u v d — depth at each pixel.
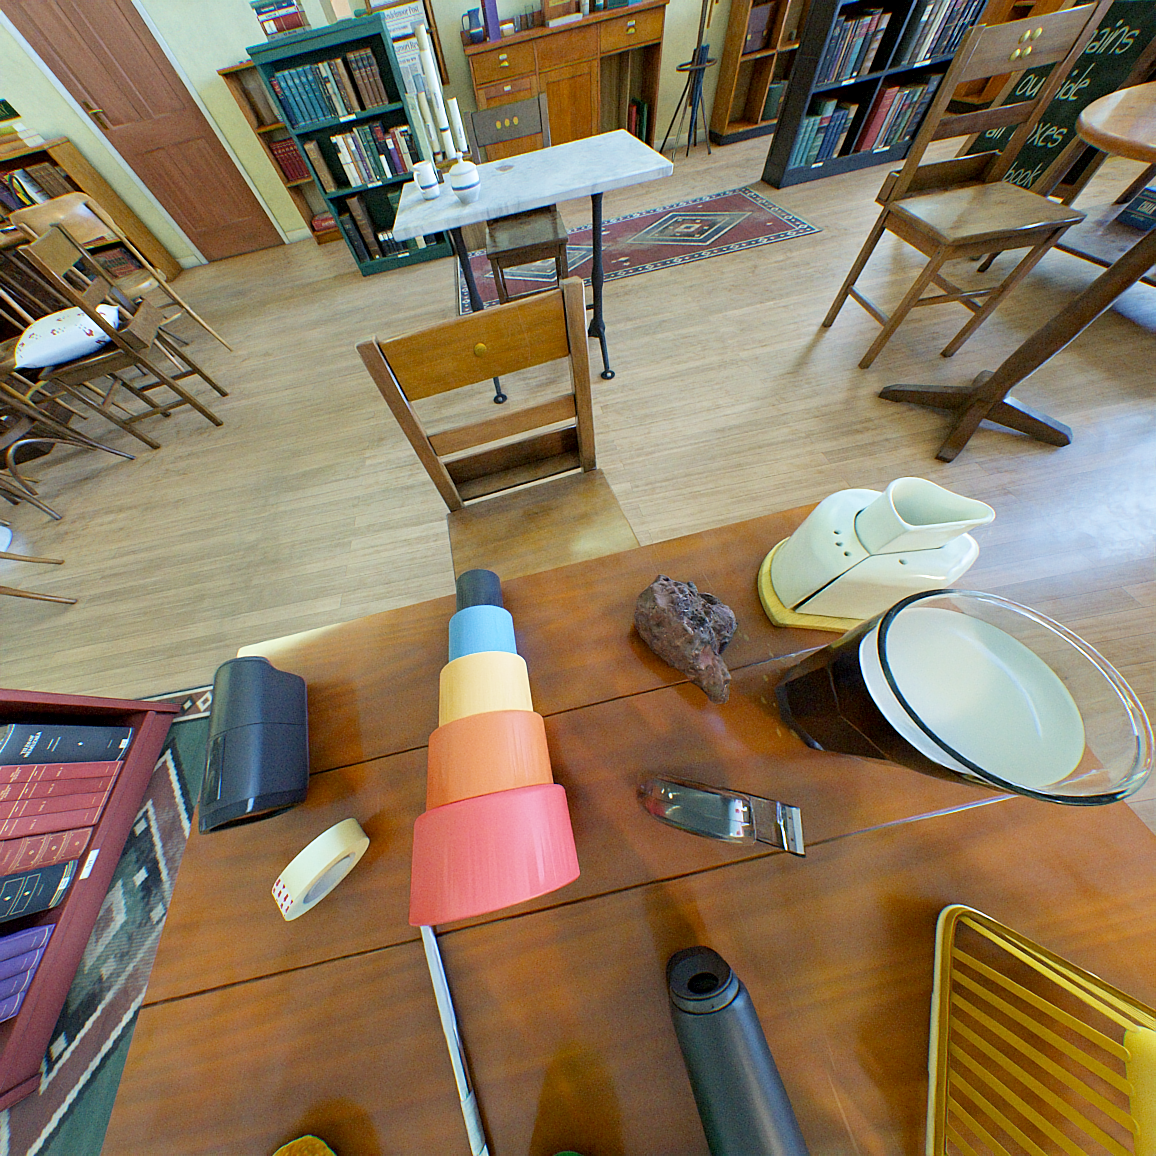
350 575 1.313
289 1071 0.211
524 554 0.711
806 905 0.217
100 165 3.066
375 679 0.331
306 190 3.368
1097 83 1.404
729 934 0.215
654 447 1.436
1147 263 0.855
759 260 2.113
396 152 2.339
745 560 0.341
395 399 0.584
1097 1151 0.164
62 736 0.878
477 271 2.603
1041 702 0.157
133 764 0.986
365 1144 0.194
